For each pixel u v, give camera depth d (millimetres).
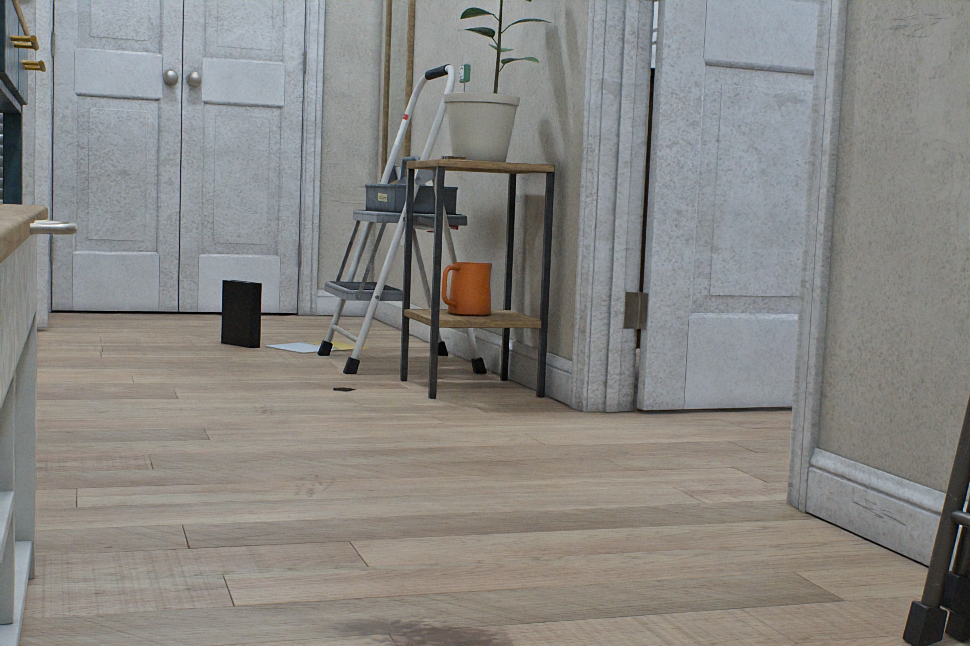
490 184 3714
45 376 3205
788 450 2604
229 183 4977
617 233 2952
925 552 1769
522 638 1410
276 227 5062
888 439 1874
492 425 2757
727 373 3060
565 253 3133
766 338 3090
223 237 4992
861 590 1644
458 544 1786
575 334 3021
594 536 1860
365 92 5106
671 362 2999
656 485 2223
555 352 3193
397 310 4735
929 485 1783
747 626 1482
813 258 2049
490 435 2638
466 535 1839
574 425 2799
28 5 2831
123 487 2046
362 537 1803
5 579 1241
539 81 3323
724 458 2492
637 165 2962
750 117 3011
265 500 1999
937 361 1769
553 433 2690
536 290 3330
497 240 3646
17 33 2033
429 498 2056
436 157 4283
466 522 1912
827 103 2006
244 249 5030
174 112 4881
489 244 3718
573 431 2724
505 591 1579
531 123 3379
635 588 1614
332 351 3966
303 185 5057
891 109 1875
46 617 1416
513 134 3519
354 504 1995
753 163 3027
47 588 1517
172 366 3482
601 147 2928
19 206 1382
